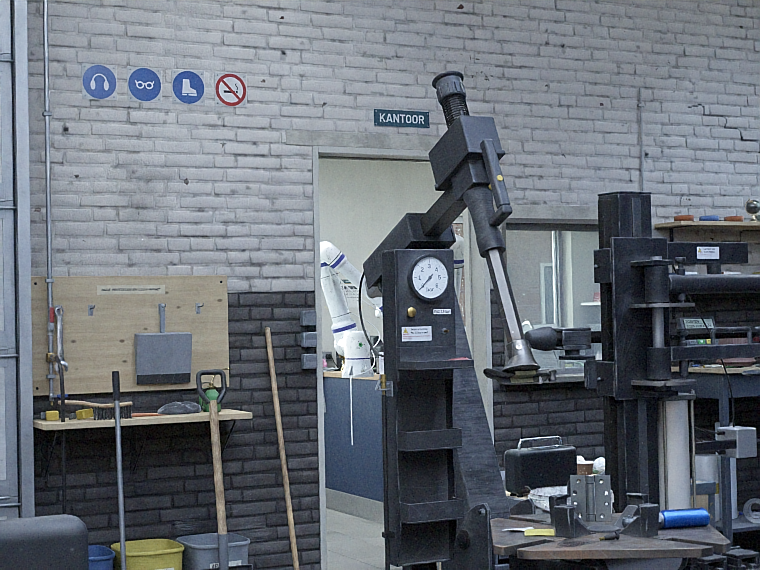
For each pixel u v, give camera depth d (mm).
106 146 5735
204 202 5927
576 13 6875
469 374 3825
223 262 5958
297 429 6094
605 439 3884
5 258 5461
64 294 5613
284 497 6051
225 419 5619
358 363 8153
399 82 6391
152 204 5819
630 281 3849
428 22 6478
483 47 6611
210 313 5901
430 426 3436
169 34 5880
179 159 5881
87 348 5649
